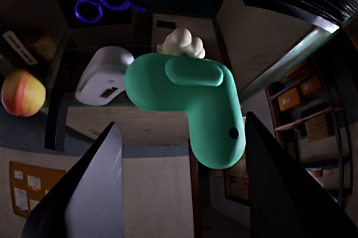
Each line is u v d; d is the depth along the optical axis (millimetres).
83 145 1197
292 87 1341
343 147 910
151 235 1072
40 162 1040
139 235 1052
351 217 557
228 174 3537
